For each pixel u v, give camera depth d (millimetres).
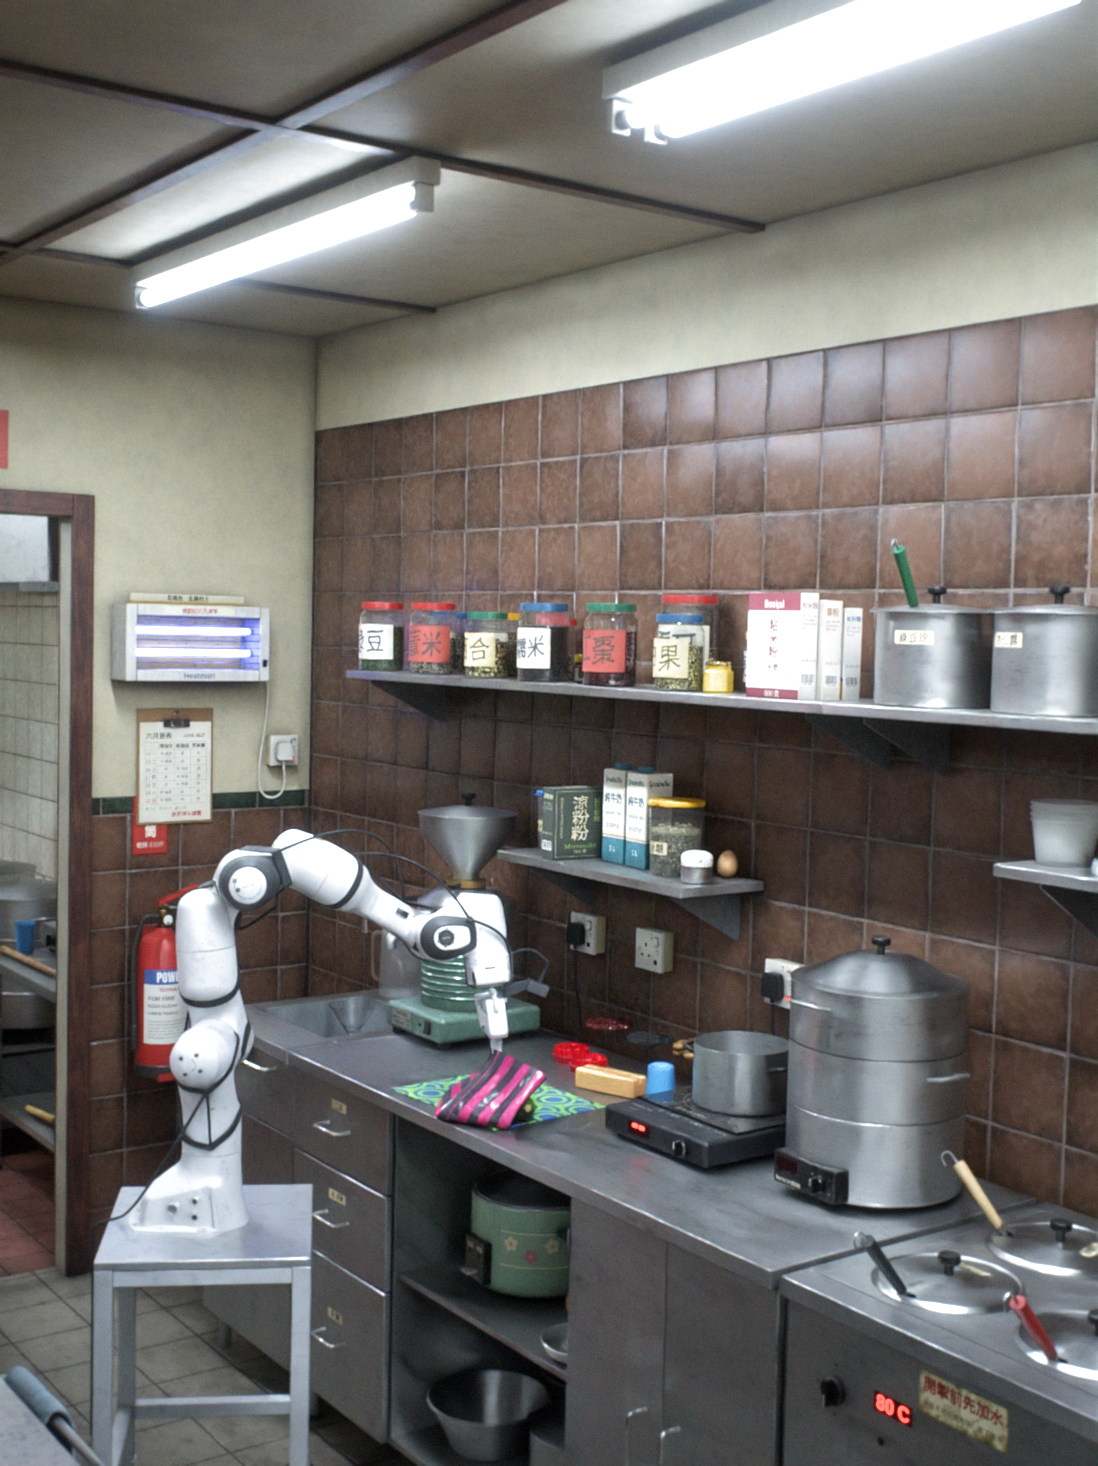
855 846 3243
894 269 3142
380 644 4224
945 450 3053
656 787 3555
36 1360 4116
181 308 4492
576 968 3877
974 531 3002
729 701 3149
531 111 2704
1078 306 2823
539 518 4049
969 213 3000
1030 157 2893
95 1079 4663
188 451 4707
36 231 3635
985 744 2990
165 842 4736
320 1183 3717
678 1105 3202
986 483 2979
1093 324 2798
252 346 4799
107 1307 3047
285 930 4977
